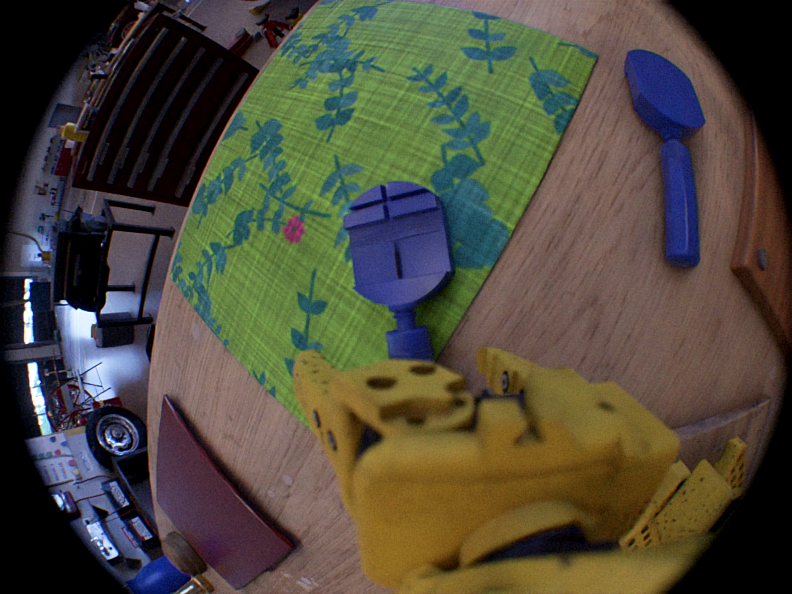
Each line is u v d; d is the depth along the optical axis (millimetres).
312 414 84
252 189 203
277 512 212
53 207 5616
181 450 240
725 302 100
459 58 150
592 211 133
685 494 67
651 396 121
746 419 76
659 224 118
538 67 134
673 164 98
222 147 219
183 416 253
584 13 116
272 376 199
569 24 122
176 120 839
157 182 941
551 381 54
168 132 842
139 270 1910
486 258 151
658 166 115
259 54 1440
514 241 148
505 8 137
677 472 88
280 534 199
